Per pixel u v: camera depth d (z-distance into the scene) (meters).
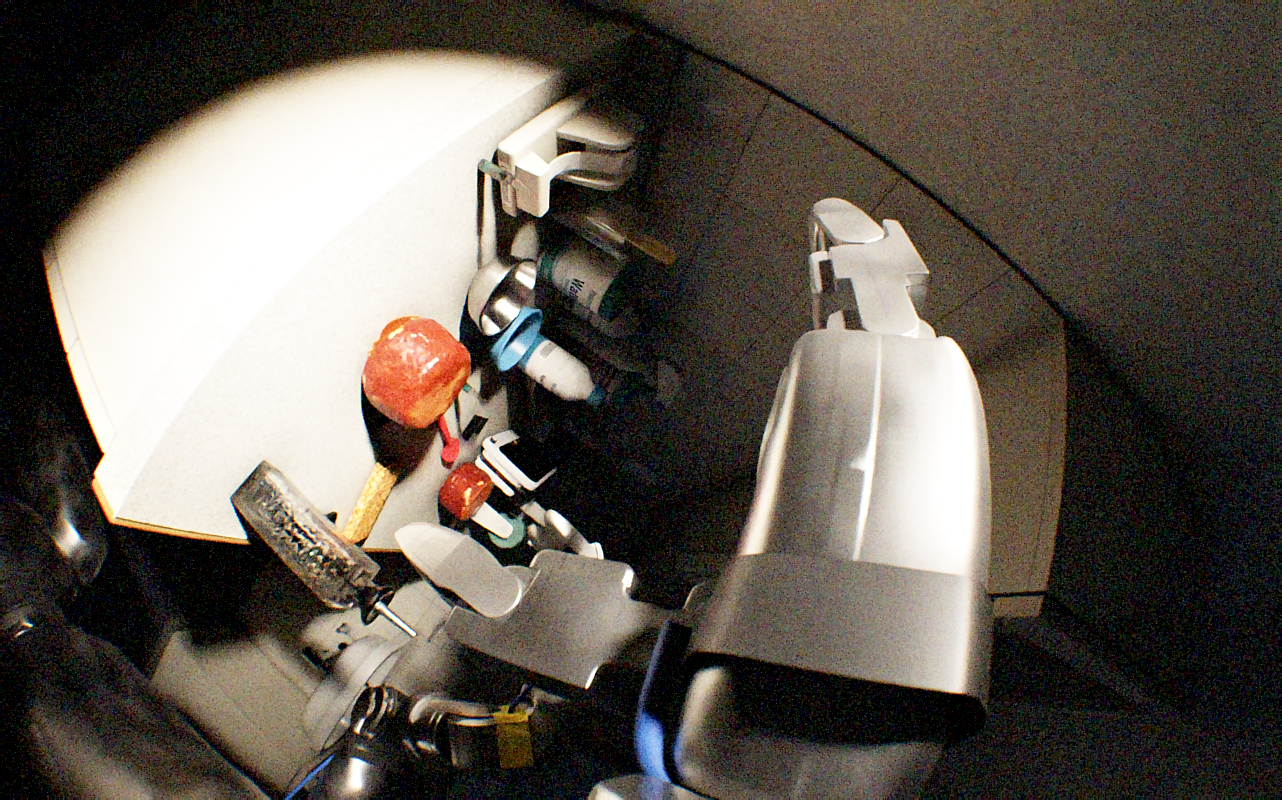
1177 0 0.089
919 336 0.074
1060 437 0.284
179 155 0.225
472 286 0.406
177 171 0.220
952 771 0.803
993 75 0.243
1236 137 0.108
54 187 0.180
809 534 0.050
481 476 0.701
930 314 0.457
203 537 0.214
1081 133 0.222
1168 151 0.168
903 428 0.054
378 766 0.269
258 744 0.854
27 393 0.217
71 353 0.150
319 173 0.241
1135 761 0.330
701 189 0.515
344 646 1.455
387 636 1.532
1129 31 0.134
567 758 0.268
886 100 0.319
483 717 0.264
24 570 0.106
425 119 0.275
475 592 0.084
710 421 1.008
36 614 0.098
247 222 0.216
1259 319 0.156
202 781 0.120
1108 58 0.163
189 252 0.199
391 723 0.287
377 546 0.551
